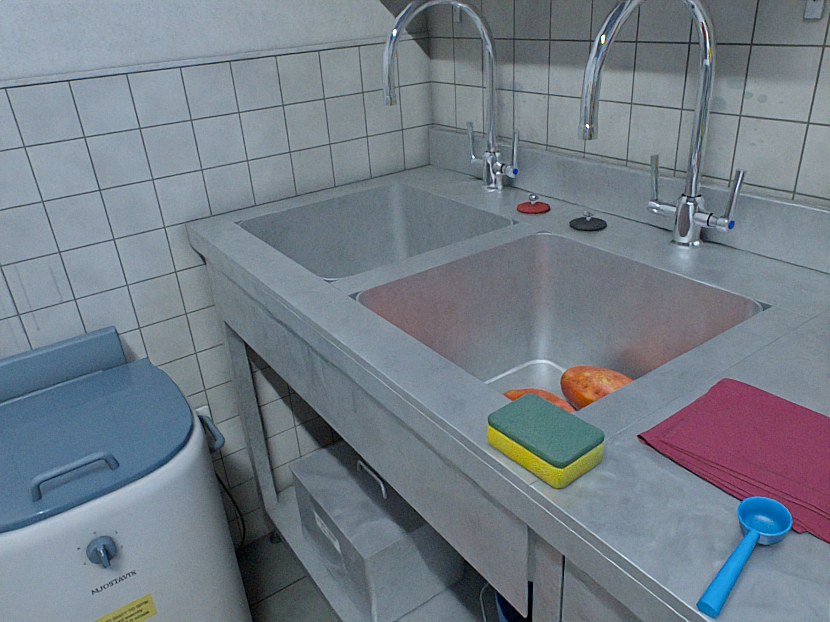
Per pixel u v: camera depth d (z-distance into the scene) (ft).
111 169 4.060
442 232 4.710
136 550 3.313
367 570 4.083
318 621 4.948
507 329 3.919
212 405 5.035
